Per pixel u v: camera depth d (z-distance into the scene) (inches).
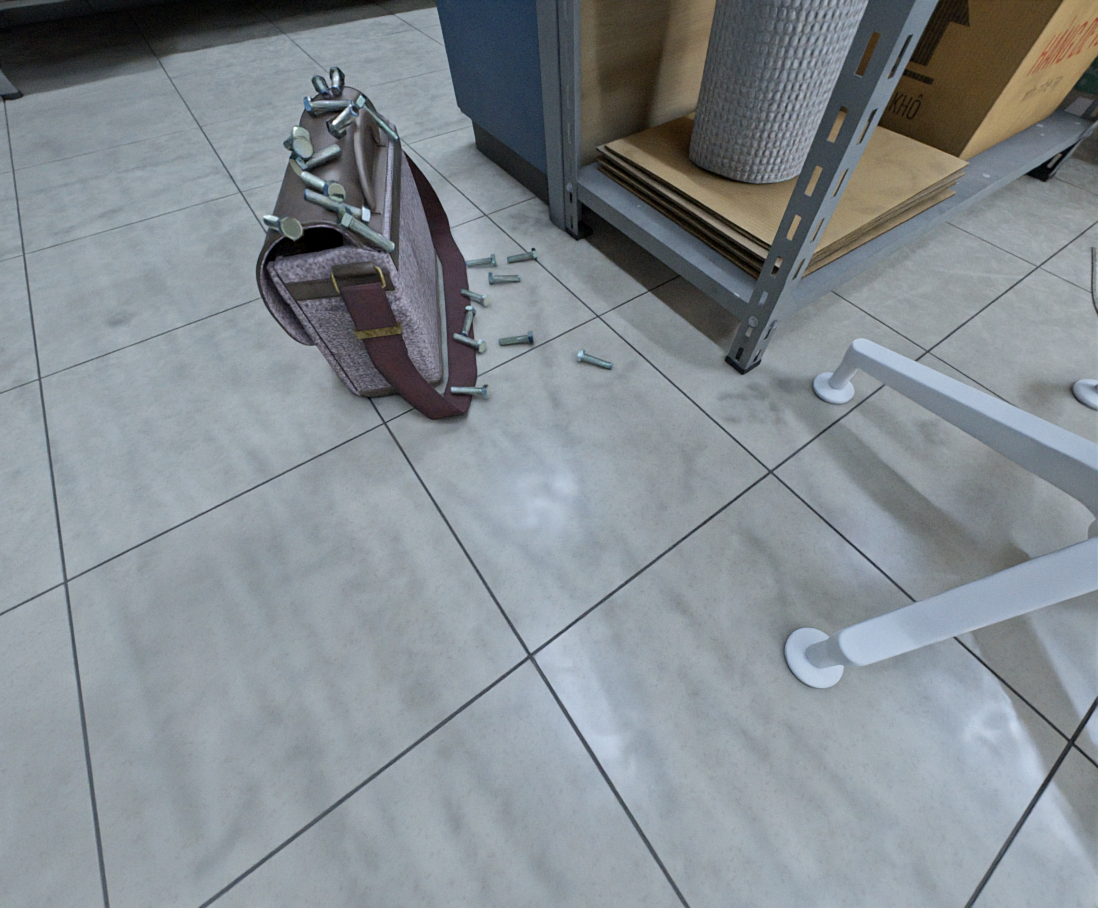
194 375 26.38
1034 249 34.30
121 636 18.62
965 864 15.09
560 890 14.62
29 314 29.03
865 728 17.18
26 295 30.01
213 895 14.47
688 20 29.44
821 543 21.21
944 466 23.62
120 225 34.50
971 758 16.70
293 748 16.61
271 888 14.56
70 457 23.25
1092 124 35.74
